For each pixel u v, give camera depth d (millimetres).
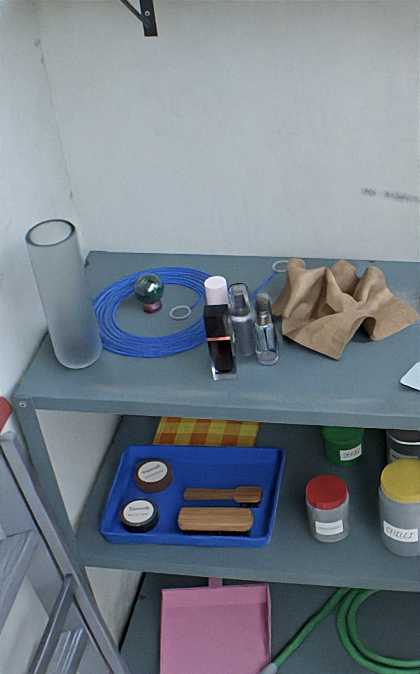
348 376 1742
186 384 1732
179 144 1880
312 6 1700
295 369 1755
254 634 2300
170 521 2021
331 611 2349
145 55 1775
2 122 1660
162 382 1737
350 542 1985
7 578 1600
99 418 2171
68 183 1941
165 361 1774
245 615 2337
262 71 1779
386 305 1863
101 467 2195
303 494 2072
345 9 1699
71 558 1721
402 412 1679
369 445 2166
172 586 2400
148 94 1822
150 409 1712
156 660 2255
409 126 1823
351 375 1743
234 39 1746
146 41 1759
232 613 2341
